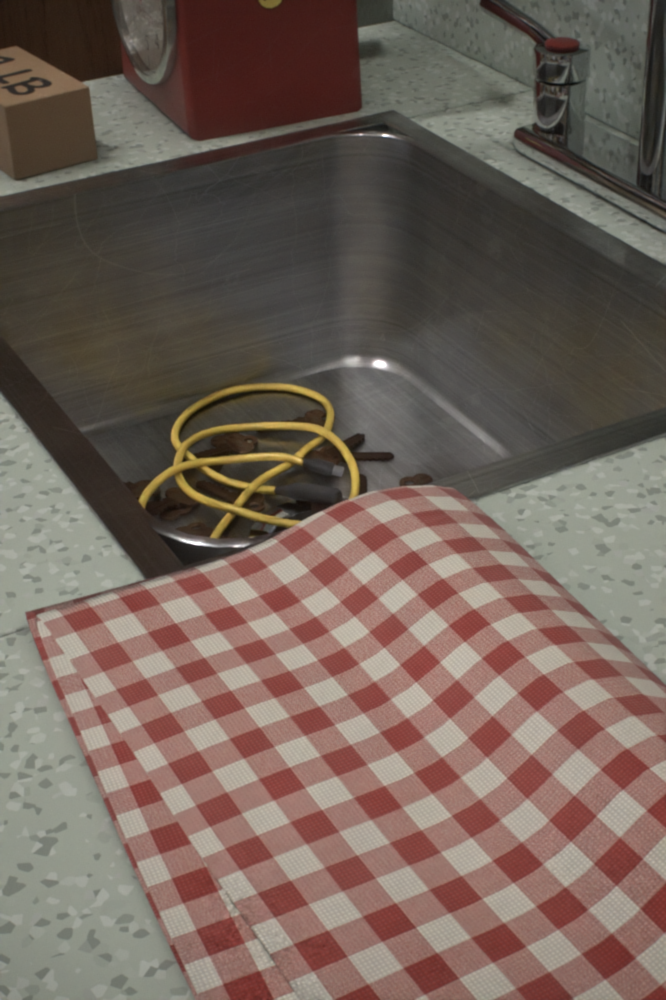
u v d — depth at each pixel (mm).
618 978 481
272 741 575
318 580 649
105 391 1094
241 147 1081
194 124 1093
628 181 971
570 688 560
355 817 543
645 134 957
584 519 702
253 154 1073
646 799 514
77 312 1060
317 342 1159
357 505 675
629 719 542
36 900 527
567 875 513
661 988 474
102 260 1053
